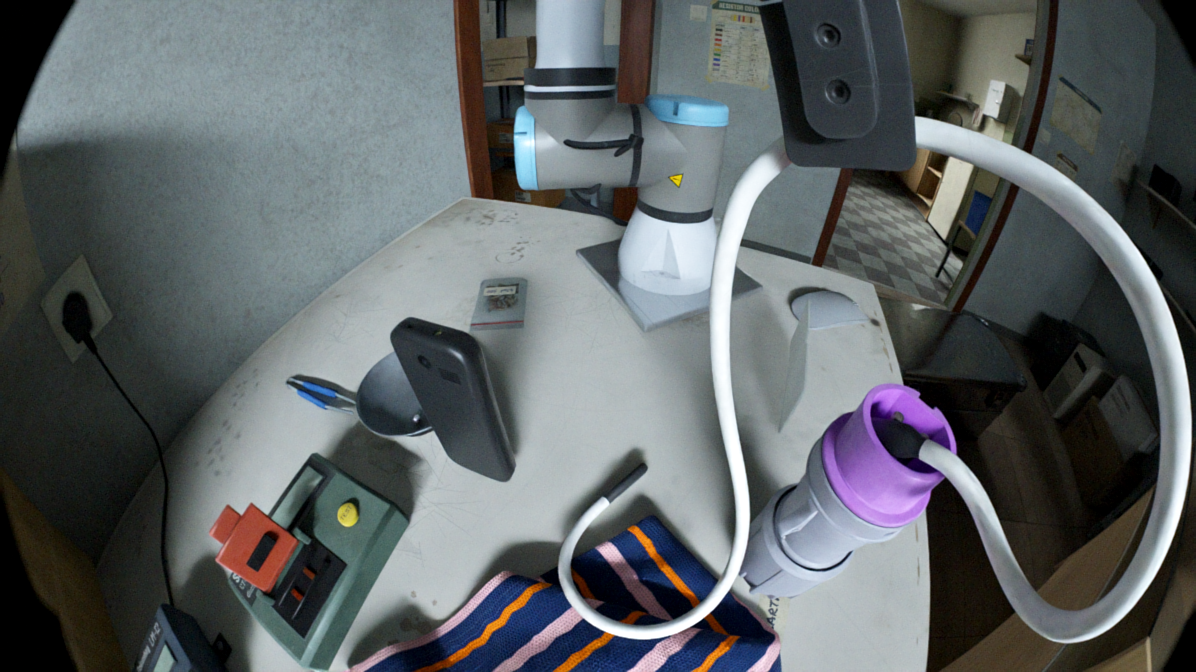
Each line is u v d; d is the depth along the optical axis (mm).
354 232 485
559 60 281
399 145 511
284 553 156
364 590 178
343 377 329
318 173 389
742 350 384
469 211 623
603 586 206
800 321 366
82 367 103
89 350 114
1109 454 661
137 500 155
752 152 1766
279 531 155
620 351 376
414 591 195
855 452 119
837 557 149
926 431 121
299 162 354
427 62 489
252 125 266
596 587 205
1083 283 1167
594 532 242
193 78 161
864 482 114
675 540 229
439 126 578
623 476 276
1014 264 1418
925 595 185
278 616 132
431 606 190
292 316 411
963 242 2527
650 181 368
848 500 118
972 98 2562
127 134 108
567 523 245
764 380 353
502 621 180
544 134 317
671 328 405
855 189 3454
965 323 1139
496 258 502
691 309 413
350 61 358
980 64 2245
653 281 425
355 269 481
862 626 179
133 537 125
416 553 216
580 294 444
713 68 1559
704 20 1409
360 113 416
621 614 181
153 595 101
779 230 1975
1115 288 895
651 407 326
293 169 349
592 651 159
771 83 1507
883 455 105
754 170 96
